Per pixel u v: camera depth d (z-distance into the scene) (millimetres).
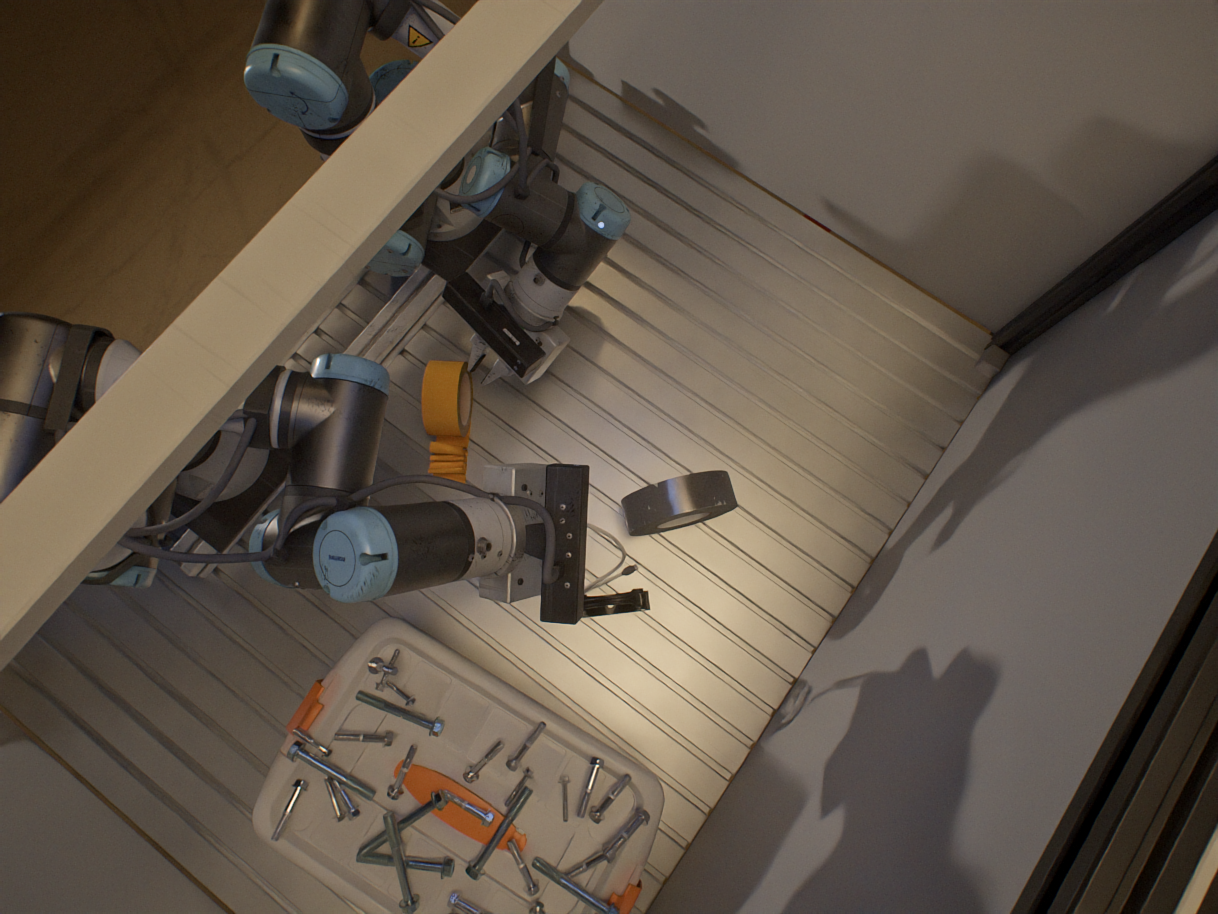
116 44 2212
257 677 916
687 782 892
